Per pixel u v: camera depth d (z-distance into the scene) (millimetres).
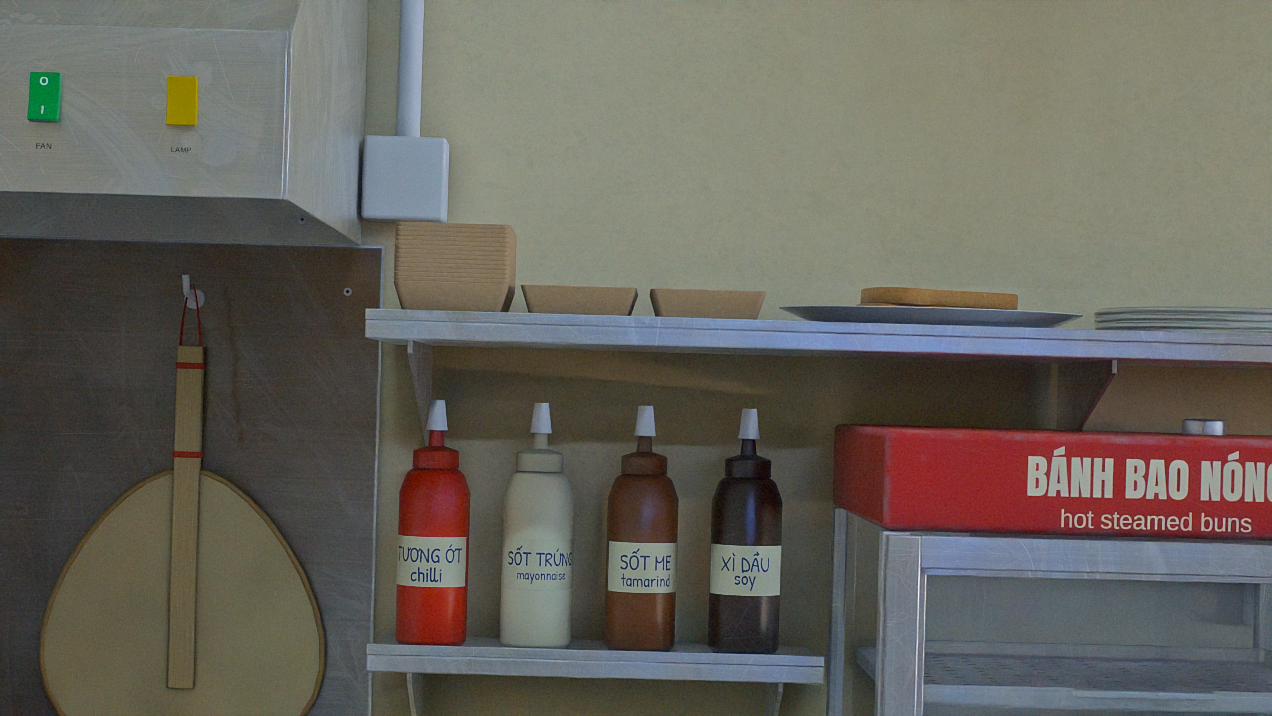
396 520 2129
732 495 2017
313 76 1751
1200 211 2142
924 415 2136
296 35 1649
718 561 2022
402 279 1926
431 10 2136
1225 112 2144
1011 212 2140
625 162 2136
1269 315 1895
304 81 1700
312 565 2123
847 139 2139
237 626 2107
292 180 1651
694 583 2131
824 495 2134
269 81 1628
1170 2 2145
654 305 1965
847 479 1976
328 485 2124
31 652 2117
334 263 2126
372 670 1955
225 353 2123
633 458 2024
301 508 2123
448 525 2012
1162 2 2145
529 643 2008
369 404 2124
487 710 2127
